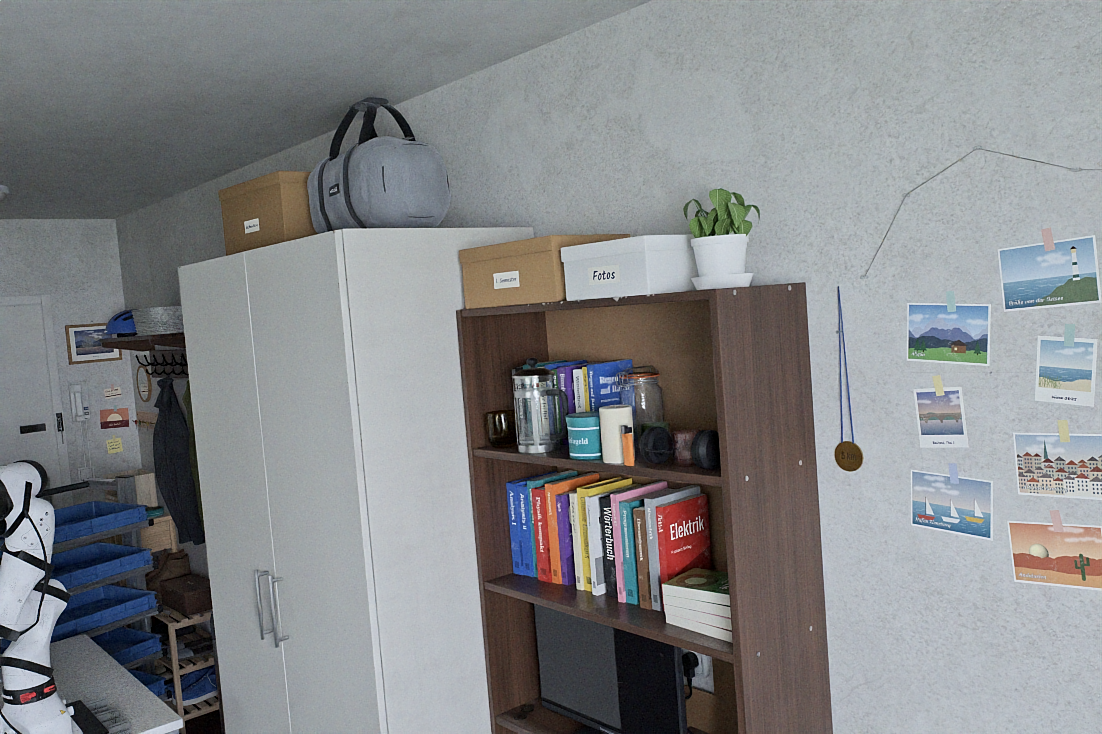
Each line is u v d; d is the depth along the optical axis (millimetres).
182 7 1874
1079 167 1447
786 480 1779
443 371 2244
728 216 1767
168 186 4128
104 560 4010
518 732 2240
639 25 2101
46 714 2358
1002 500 1589
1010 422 1566
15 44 2022
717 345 1656
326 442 2190
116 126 2880
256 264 2387
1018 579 1581
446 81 2644
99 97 2520
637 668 2010
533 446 2126
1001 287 1554
